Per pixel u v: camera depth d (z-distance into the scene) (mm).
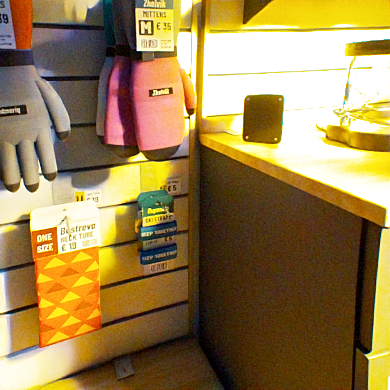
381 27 920
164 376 808
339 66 891
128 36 550
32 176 533
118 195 762
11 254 710
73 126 706
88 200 709
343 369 486
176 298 876
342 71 898
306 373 554
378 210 403
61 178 708
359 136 633
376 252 423
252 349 688
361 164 551
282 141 711
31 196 698
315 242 499
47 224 653
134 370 823
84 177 726
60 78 678
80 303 707
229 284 744
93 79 700
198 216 871
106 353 838
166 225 735
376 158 583
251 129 698
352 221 439
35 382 790
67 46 660
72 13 651
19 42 487
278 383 624
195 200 858
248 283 673
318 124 815
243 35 782
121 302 823
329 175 500
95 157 725
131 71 571
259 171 601
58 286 683
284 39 820
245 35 784
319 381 531
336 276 473
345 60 893
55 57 657
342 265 462
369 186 458
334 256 471
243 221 665
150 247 742
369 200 414
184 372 817
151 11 541
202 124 796
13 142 512
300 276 536
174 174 800
